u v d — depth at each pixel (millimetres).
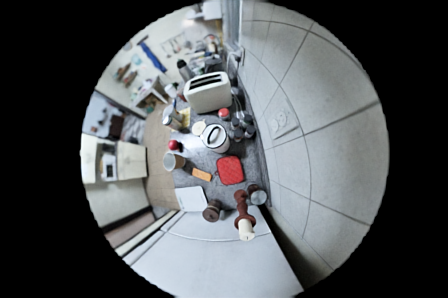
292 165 180
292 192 182
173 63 752
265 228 219
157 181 1262
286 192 214
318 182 95
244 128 449
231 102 432
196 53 600
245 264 82
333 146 63
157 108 1478
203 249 139
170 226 229
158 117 1438
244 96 411
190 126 451
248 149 436
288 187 203
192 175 419
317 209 85
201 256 107
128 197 610
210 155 432
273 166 300
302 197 138
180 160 367
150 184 1246
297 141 149
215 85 275
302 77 72
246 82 355
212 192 409
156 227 526
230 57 469
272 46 75
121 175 498
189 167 424
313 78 54
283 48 58
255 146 438
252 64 209
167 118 303
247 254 118
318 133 89
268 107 239
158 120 1427
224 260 100
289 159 191
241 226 158
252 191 322
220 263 88
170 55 525
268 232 195
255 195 301
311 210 100
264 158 361
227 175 406
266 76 173
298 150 151
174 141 379
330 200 60
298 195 154
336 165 59
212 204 331
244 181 417
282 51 66
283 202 231
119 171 468
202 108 400
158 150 1340
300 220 128
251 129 348
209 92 300
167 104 1479
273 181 317
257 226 243
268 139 306
